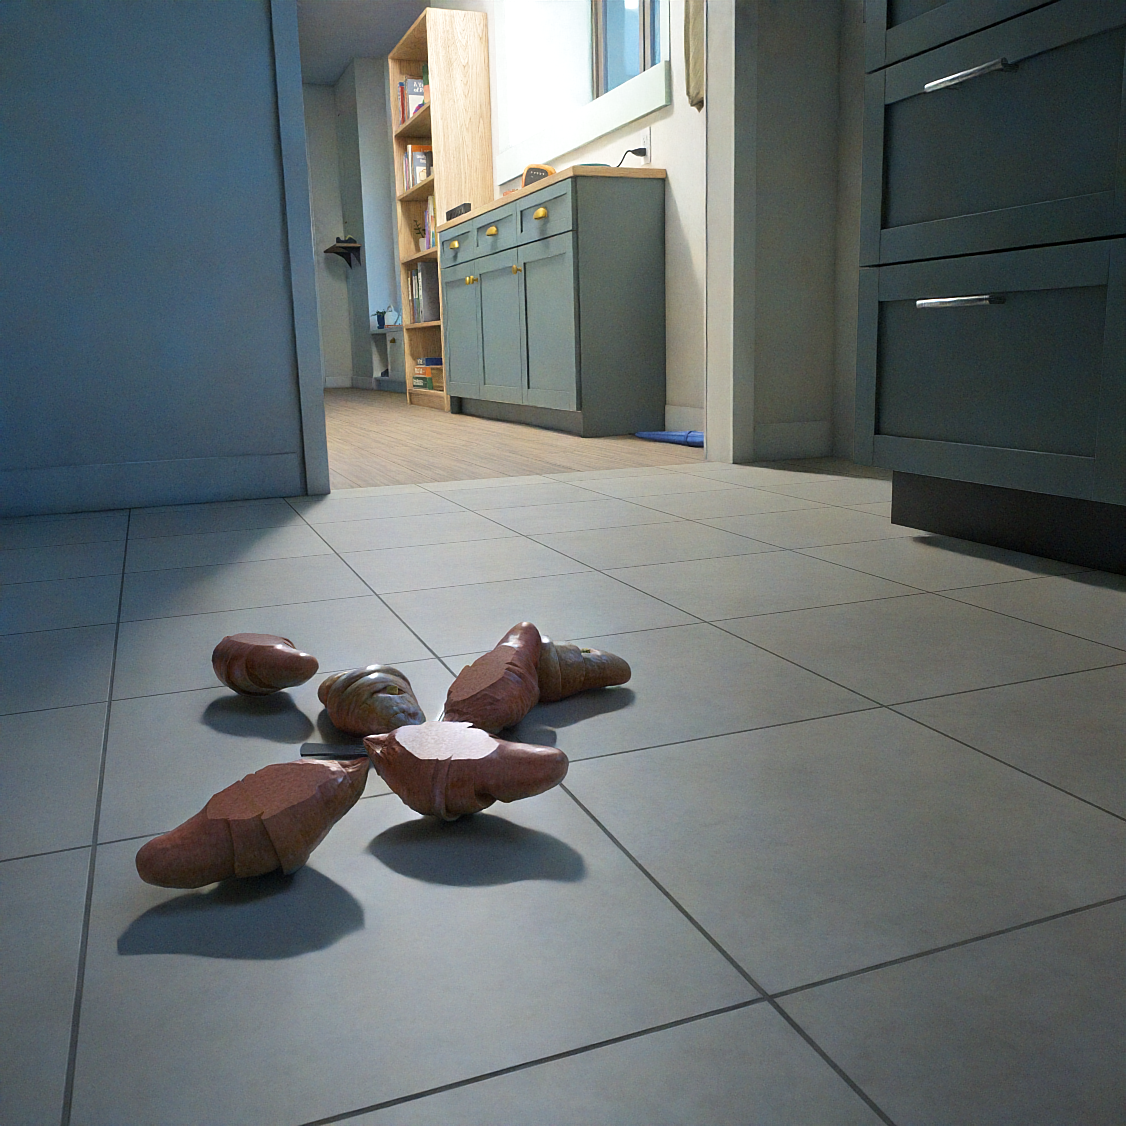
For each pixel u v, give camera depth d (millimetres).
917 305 1446
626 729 842
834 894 583
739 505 1970
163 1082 446
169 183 2067
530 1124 417
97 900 598
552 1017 483
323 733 851
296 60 2097
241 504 2164
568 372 3531
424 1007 493
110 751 824
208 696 951
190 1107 431
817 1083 435
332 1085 442
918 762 760
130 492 2132
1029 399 1344
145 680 1003
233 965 531
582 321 3420
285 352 2204
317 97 8518
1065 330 1280
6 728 882
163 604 1309
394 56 5512
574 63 4822
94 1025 486
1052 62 1258
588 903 581
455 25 4854
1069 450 1292
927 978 504
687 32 3082
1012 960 517
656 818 683
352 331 8832
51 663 1068
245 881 615
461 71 4901
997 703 877
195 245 2105
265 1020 486
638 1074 443
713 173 2574
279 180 2139
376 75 7817
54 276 2024
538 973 517
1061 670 958
